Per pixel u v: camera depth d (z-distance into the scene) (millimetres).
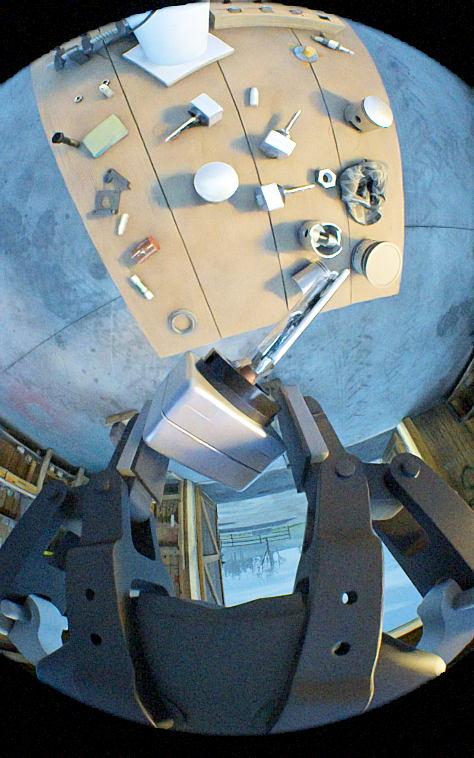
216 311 404
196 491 3351
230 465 61
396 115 378
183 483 3098
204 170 191
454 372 2121
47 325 1123
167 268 334
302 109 153
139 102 125
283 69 95
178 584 2008
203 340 447
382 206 243
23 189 503
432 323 1460
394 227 290
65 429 1996
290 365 1637
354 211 272
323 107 145
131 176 214
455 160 446
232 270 351
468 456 1908
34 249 768
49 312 1065
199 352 1462
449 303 1305
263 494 4393
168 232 291
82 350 1317
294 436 63
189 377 54
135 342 1342
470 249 912
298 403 71
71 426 1957
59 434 2072
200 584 2117
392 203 256
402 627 720
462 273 1081
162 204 257
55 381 1479
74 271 937
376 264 294
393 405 2365
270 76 109
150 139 177
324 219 292
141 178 220
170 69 83
